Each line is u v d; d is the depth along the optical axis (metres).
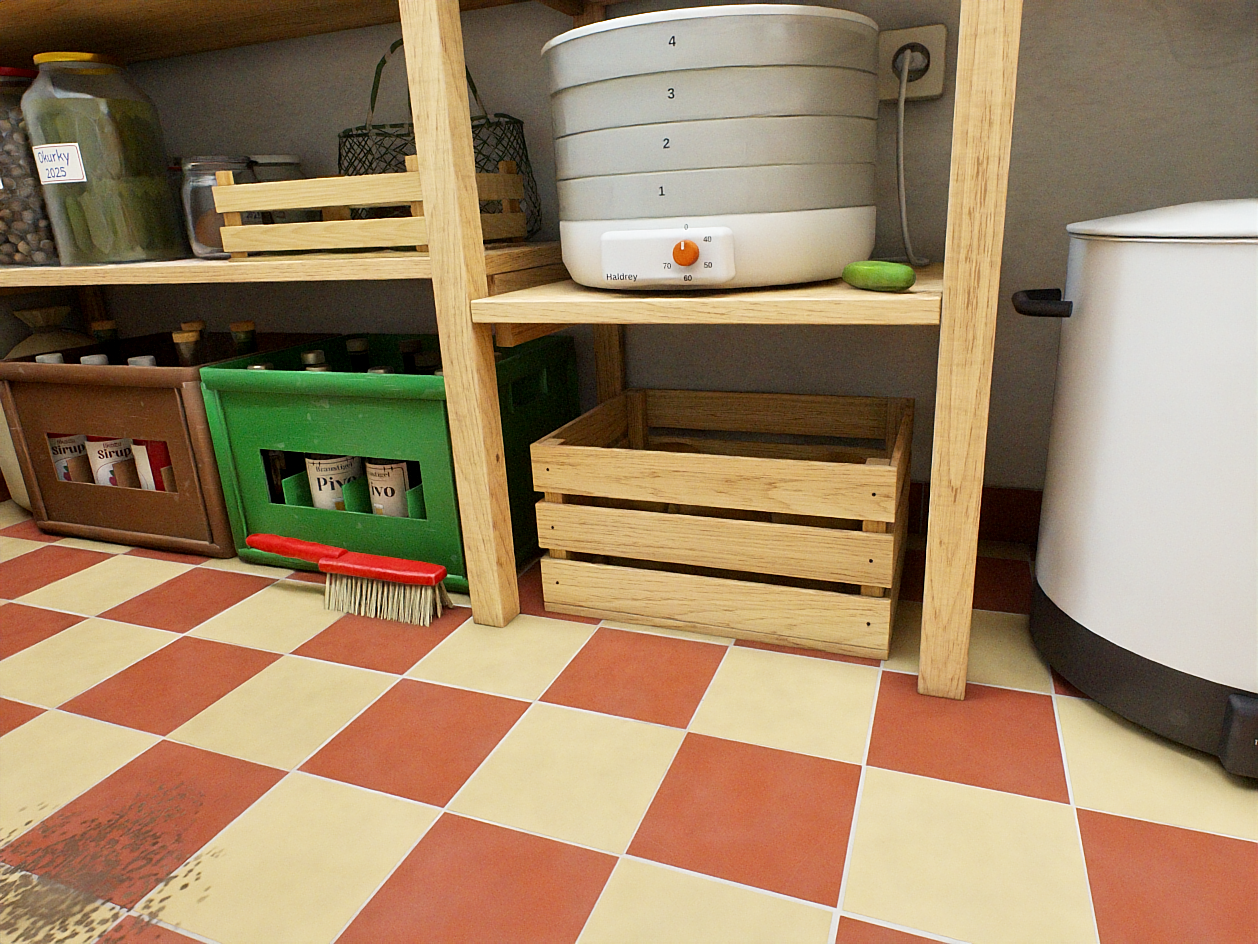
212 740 0.724
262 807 0.638
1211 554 0.593
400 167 1.187
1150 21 0.847
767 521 0.971
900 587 0.944
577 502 0.977
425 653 0.852
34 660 0.877
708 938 0.504
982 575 0.964
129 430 1.115
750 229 0.704
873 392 1.062
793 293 0.716
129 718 0.763
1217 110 0.848
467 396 0.823
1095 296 0.649
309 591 1.010
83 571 1.105
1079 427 0.682
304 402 0.985
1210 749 0.625
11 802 0.657
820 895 0.531
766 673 0.785
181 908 0.546
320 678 0.815
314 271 0.901
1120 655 0.666
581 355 1.200
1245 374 0.552
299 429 1.001
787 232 0.711
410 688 0.790
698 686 0.769
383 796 0.643
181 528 1.136
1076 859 0.550
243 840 0.604
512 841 0.590
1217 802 0.594
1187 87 0.852
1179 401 0.589
